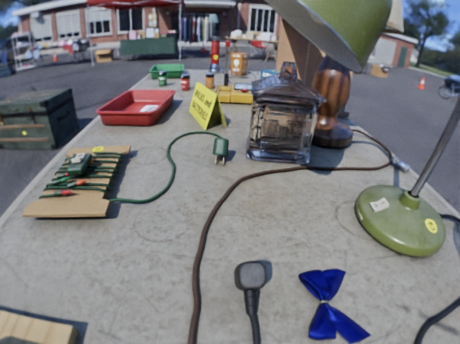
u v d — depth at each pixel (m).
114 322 0.180
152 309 0.196
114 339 0.166
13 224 0.258
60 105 1.955
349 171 0.428
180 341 0.174
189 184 0.368
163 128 0.550
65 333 0.150
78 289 0.201
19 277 0.196
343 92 0.470
